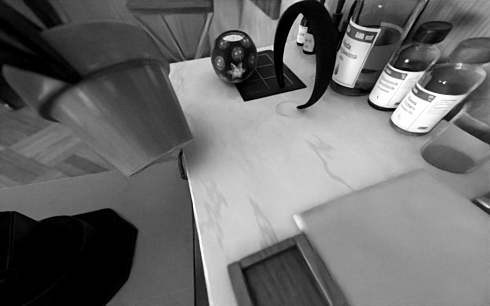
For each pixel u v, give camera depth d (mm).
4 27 142
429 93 280
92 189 509
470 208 243
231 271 195
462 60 256
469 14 320
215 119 367
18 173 1353
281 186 274
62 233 361
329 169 289
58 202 492
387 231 228
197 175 290
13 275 285
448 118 361
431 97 281
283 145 321
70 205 485
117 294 373
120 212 468
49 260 336
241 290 185
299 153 310
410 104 302
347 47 352
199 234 237
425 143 314
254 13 958
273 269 203
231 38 392
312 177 281
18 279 297
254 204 258
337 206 246
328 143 321
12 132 1591
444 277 205
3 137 1559
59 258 337
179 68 490
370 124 344
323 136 331
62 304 345
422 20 365
